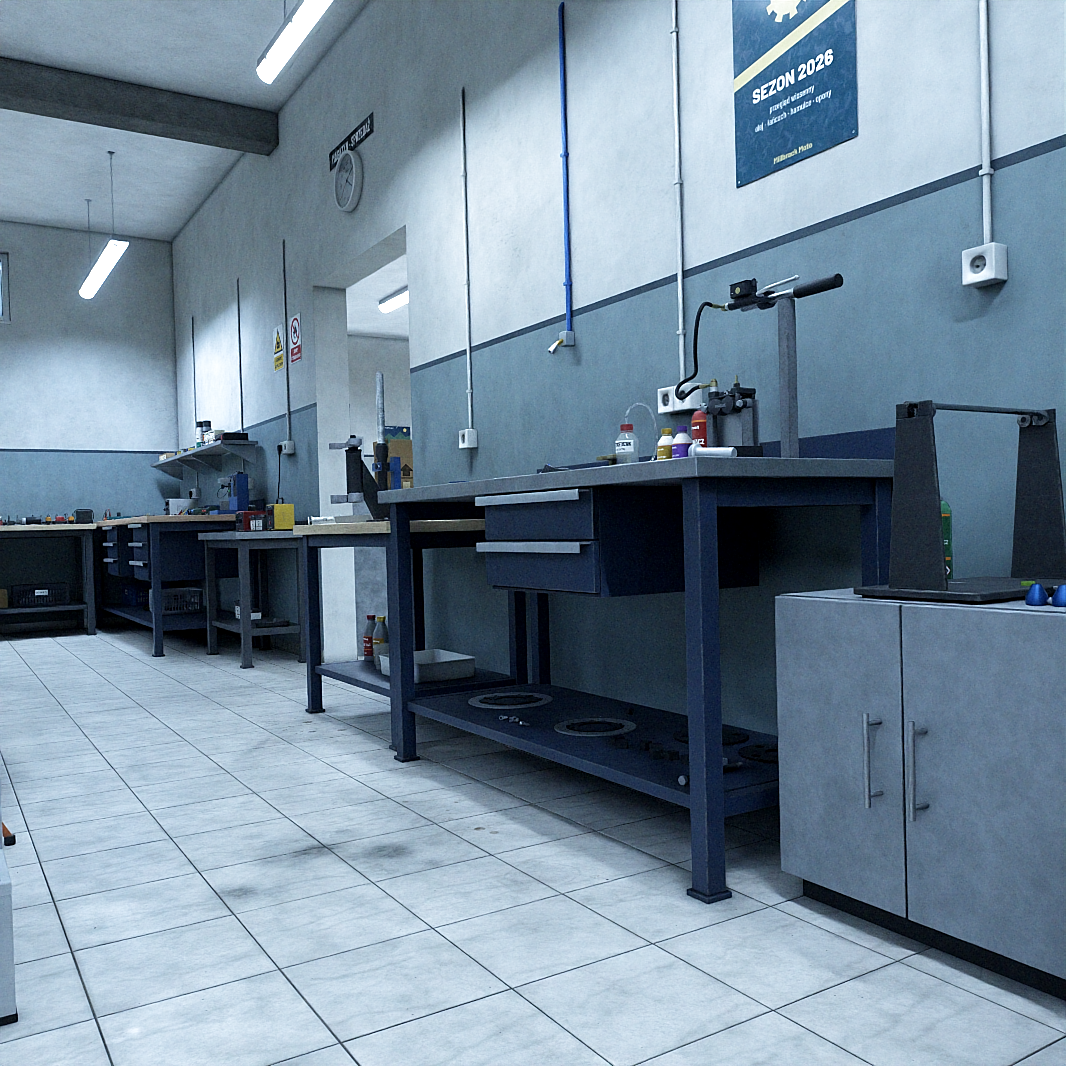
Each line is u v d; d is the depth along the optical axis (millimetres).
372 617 4254
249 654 5605
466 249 4071
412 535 3444
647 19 3045
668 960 1723
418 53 4416
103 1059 1447
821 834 1878
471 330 4076
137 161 6863
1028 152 2020
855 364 2411
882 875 1759
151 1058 1446
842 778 1830
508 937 1837
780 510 2638
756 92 2658
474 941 1824
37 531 7541
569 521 2362
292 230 5962
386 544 3428
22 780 3134
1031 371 2030
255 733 3771
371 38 4857
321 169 5507
